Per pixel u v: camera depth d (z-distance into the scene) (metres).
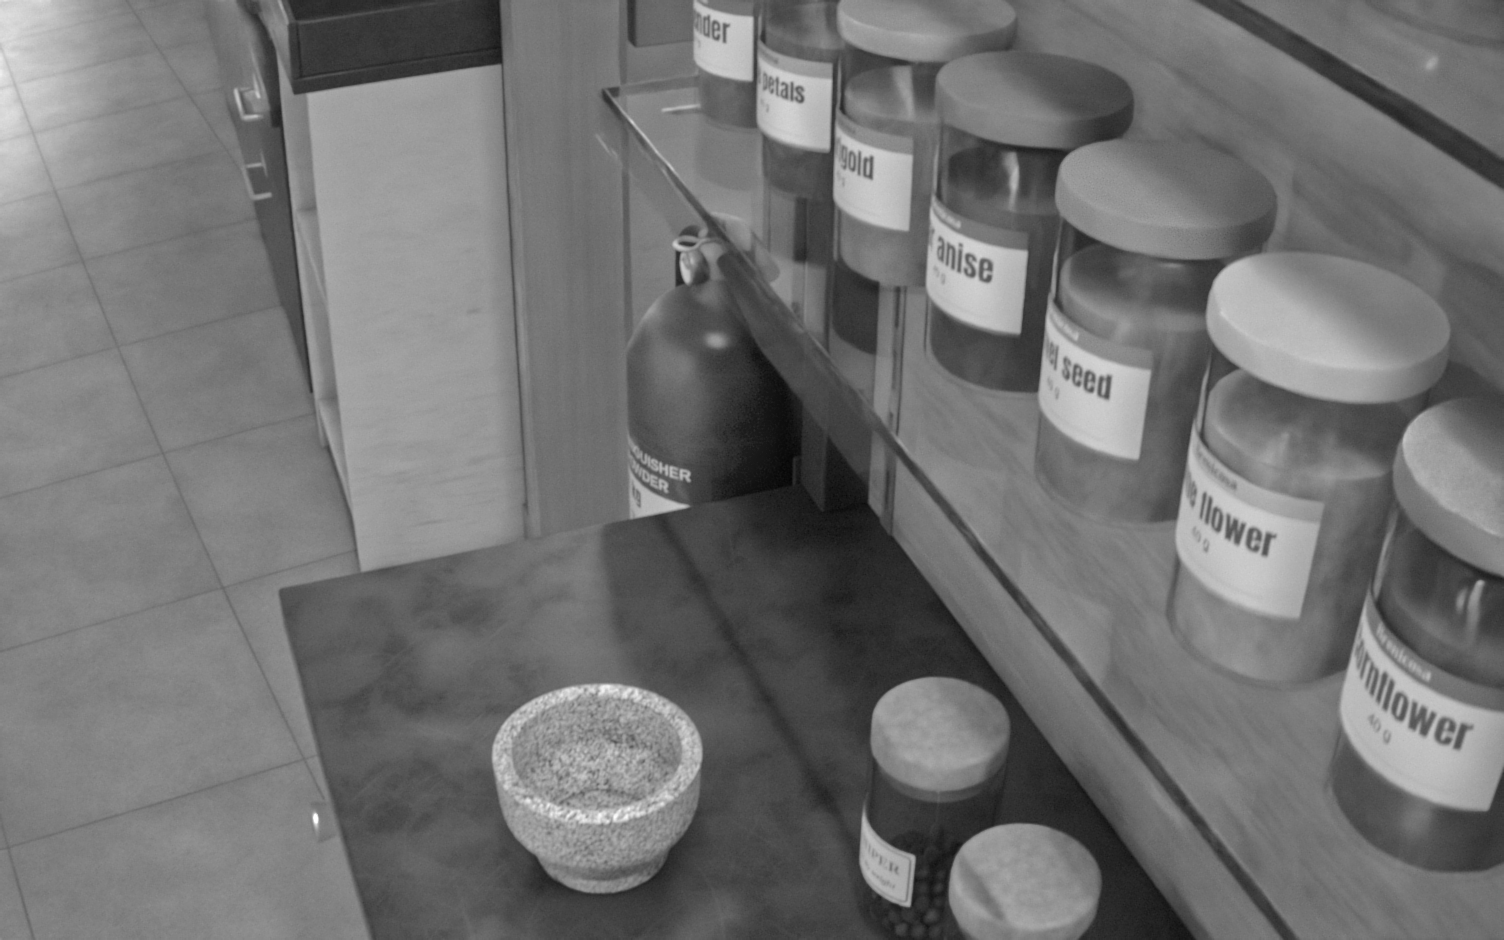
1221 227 0.641
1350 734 0.554
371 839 1.065
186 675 2.589
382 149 2.445
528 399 2.633
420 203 2.509
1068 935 0.831
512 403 2.734
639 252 3.175
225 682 2.579
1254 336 0.571
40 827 2.298
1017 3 1.002
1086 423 0.698
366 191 2.469
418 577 1.292
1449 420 0.529
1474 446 0.516
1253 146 0.813
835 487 1.358
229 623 2.699
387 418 2.668
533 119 2.385
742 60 1.027
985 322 0.781
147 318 3.537
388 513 2.754
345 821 1.077
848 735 1.155
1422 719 0.519
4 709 2.503
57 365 3.374
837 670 1.211
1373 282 0.607
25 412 3.223
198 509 2.959
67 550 2.850
